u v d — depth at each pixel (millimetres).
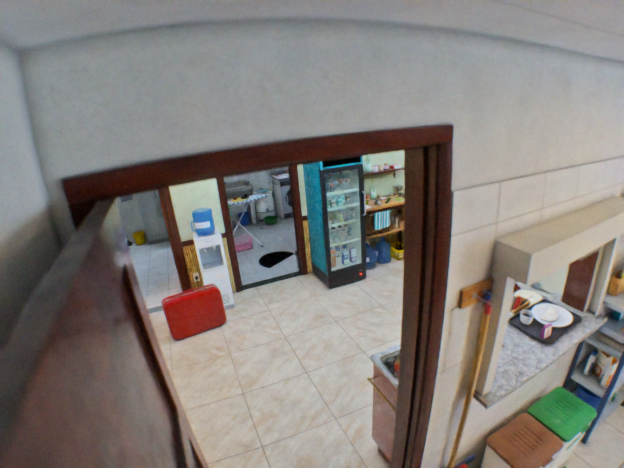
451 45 873
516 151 1096
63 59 559
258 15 636
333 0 580
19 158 508
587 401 1887
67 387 215
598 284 1687
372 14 692
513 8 603
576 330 1625
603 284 1656
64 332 242
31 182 550
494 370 1323
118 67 606
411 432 1417
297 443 2298
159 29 612
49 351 204
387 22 770
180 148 703
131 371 490
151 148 680
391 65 826
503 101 1007
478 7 619
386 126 873
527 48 987
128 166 663
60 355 221
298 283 4633
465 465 1569
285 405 2660
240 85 710
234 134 738
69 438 187
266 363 3172
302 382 2896
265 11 614
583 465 1714
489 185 1076
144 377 574
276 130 770
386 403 1867
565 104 1145
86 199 651
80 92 592
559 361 1822
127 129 650
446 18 726
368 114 844
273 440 2338
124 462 309
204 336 3653
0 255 399
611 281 1701
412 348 1274
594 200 1425
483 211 1100
